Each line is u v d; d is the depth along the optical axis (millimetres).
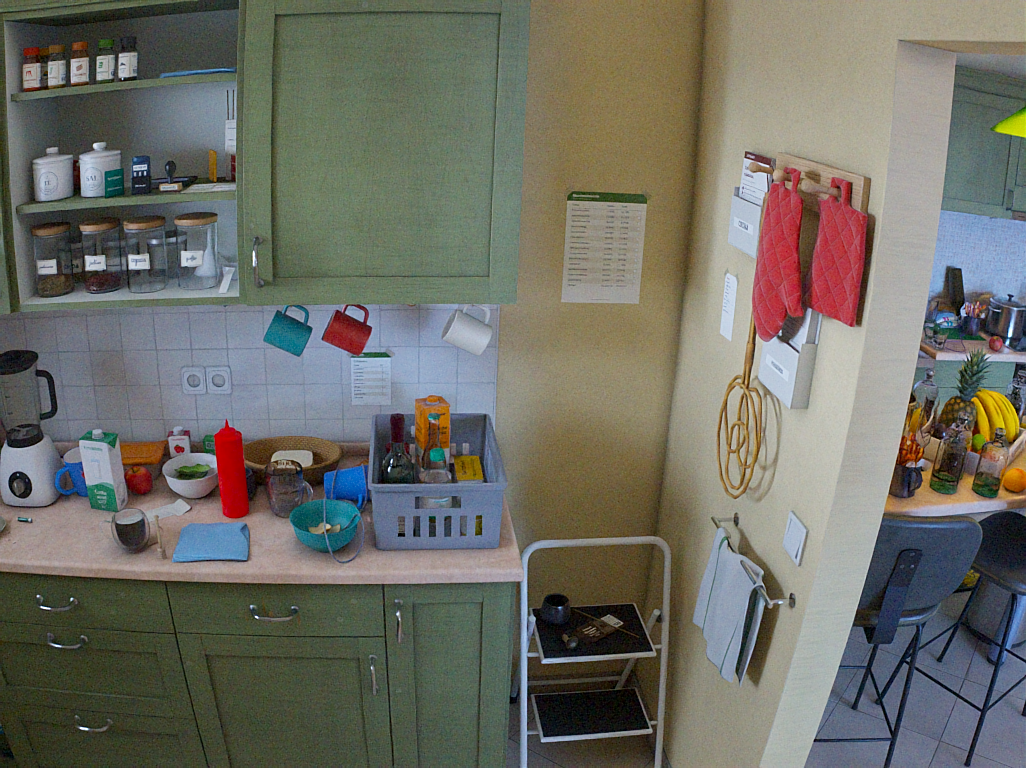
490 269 1854
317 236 1787
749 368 1726
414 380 2298
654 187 2180
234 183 1876
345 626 1887
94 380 2180
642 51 2040
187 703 1930
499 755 2097
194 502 2042
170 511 1990
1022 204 3595
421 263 1838
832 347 1473
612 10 1992
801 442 1603
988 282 4110
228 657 1897
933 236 1304
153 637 1846
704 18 2021
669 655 2402
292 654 1903
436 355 2279
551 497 2484
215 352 2199
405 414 2193
